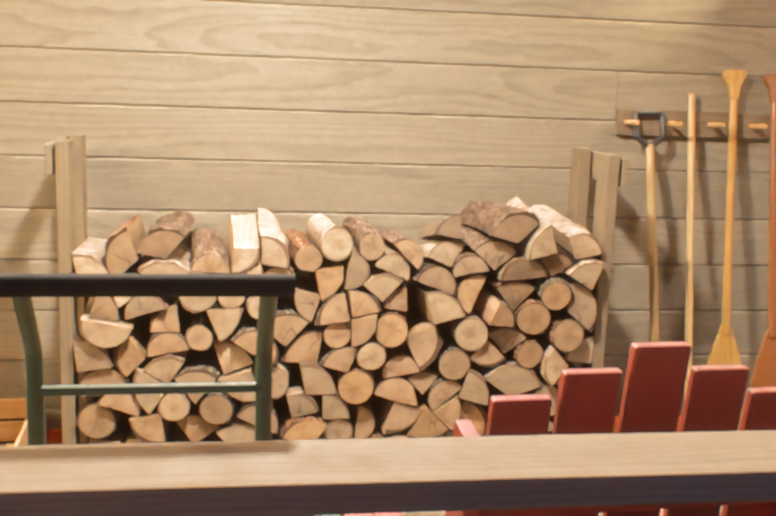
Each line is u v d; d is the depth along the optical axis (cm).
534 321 308.4
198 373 293.7
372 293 308.0
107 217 323.7
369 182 334.7
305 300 297.1
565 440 111.8
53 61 311.8
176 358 292.5
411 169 336.0
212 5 315.8
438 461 104.3
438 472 101.5
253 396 297.1
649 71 342.2
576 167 331.7
